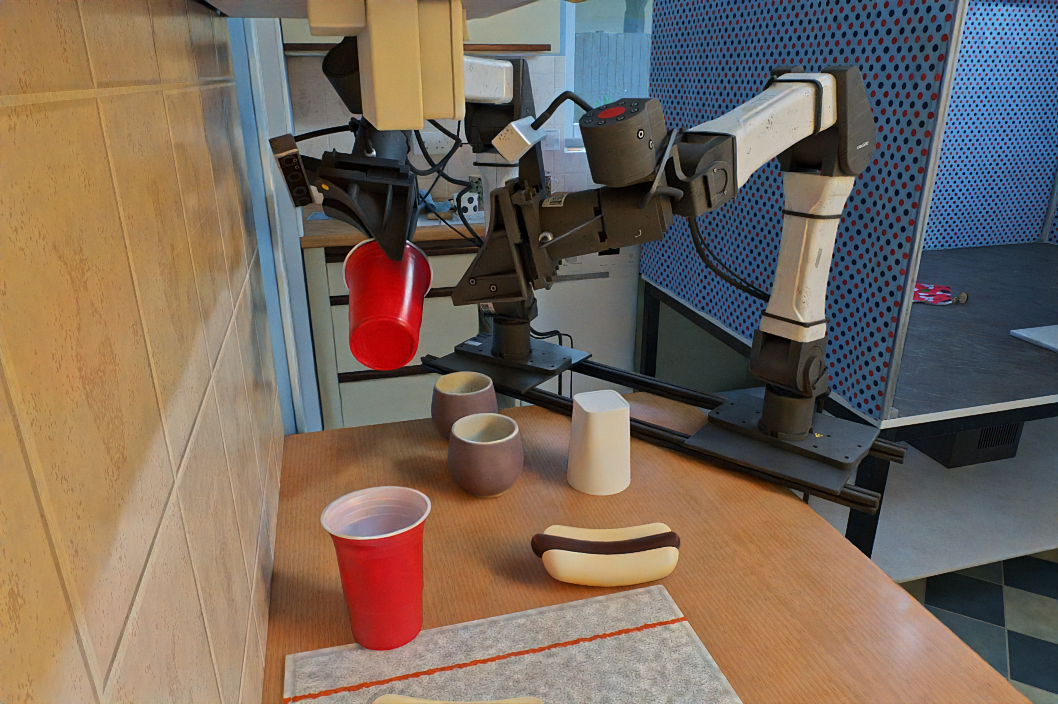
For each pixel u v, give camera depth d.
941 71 1.238
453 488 0.892
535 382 1.129
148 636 0.310
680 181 0.636
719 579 0.730
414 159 2.869
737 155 0.672
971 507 2.041
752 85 1.792
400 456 0.967
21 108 0.233
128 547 0.296
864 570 0.741
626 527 0.814
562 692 0.592
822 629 0.663
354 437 1.018
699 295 2.153
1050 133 2.861
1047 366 1.749
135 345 0.336
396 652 0.634
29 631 0.202
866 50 1.407
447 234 2.388
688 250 2.206
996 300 2.255
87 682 0.239
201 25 0.632
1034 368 1.737
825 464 0.890
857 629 0.663
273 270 1.209
